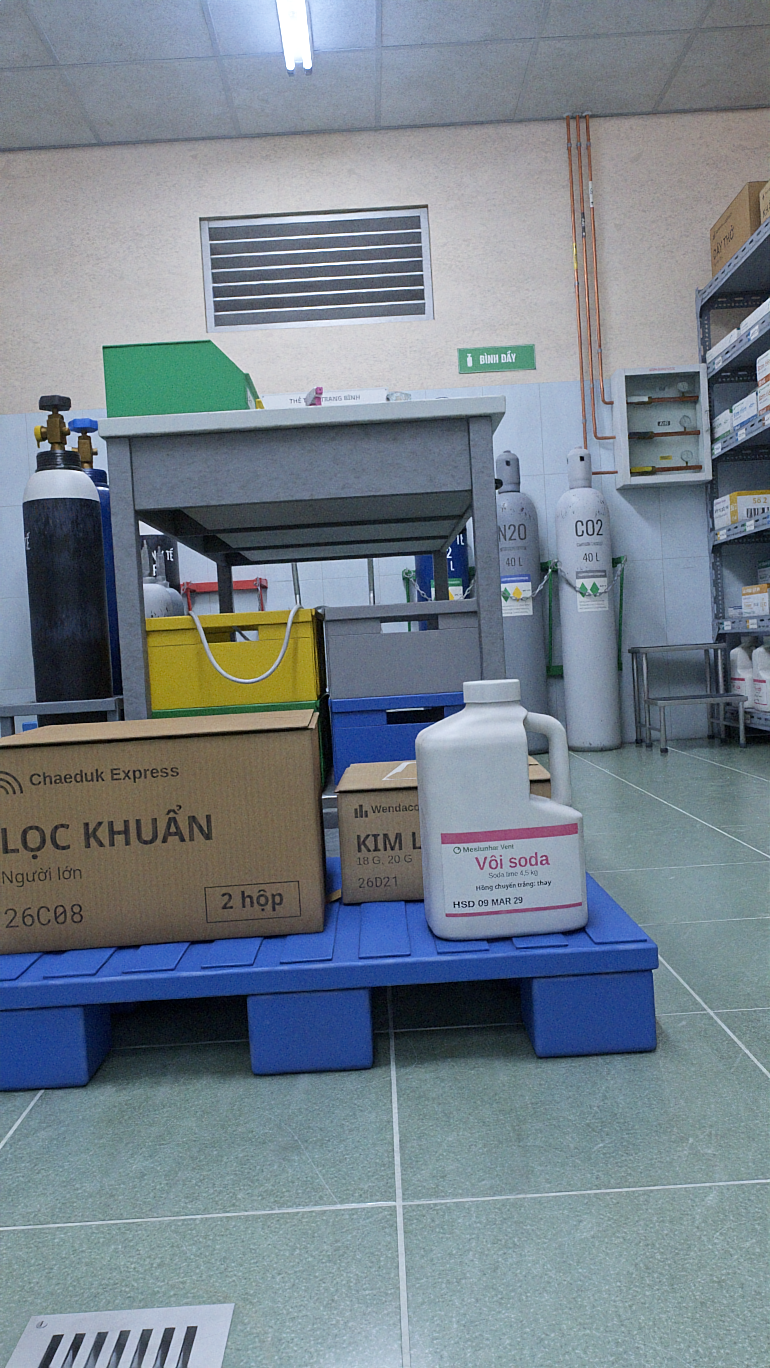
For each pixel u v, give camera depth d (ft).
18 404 14.727
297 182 14.666
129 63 12.663
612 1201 2.847
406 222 14.871
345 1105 3.551
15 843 4.125
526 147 14.674
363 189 14.675
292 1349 2.319
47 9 11.548
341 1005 3.822
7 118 13.772
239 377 5.788
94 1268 2.677
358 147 14.658
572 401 14.775
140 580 5.874
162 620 6.030
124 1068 3.993
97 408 14.736
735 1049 3.825
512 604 13.965
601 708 14.006
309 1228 2.804
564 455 14.795
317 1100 3.604
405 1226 2.785
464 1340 2.315
